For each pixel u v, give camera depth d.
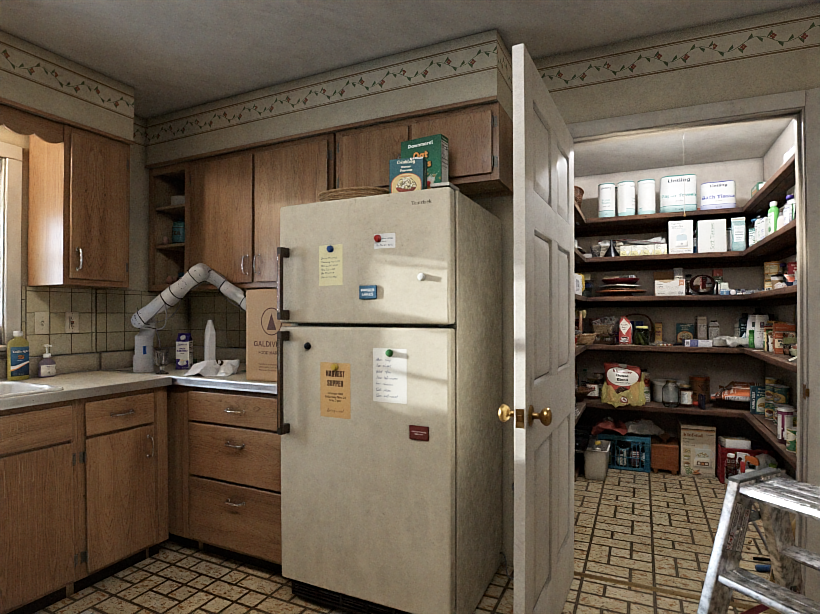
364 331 1.871
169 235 3.154
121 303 2.866
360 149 2.361
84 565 2.079
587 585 2.194
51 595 2.023
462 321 1.837
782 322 3.023
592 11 1.943
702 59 2.025
